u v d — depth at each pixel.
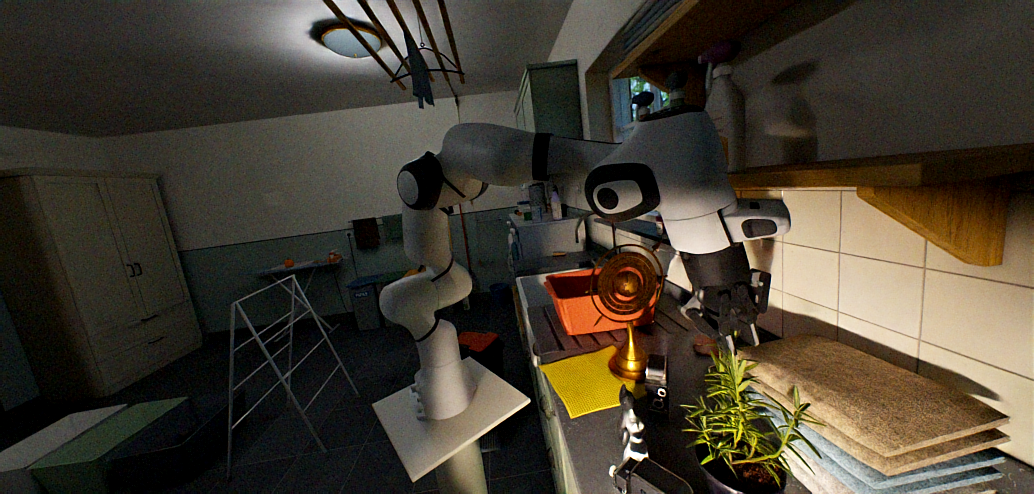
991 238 0.443
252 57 2.300
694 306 0.432
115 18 1.705
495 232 4.132
